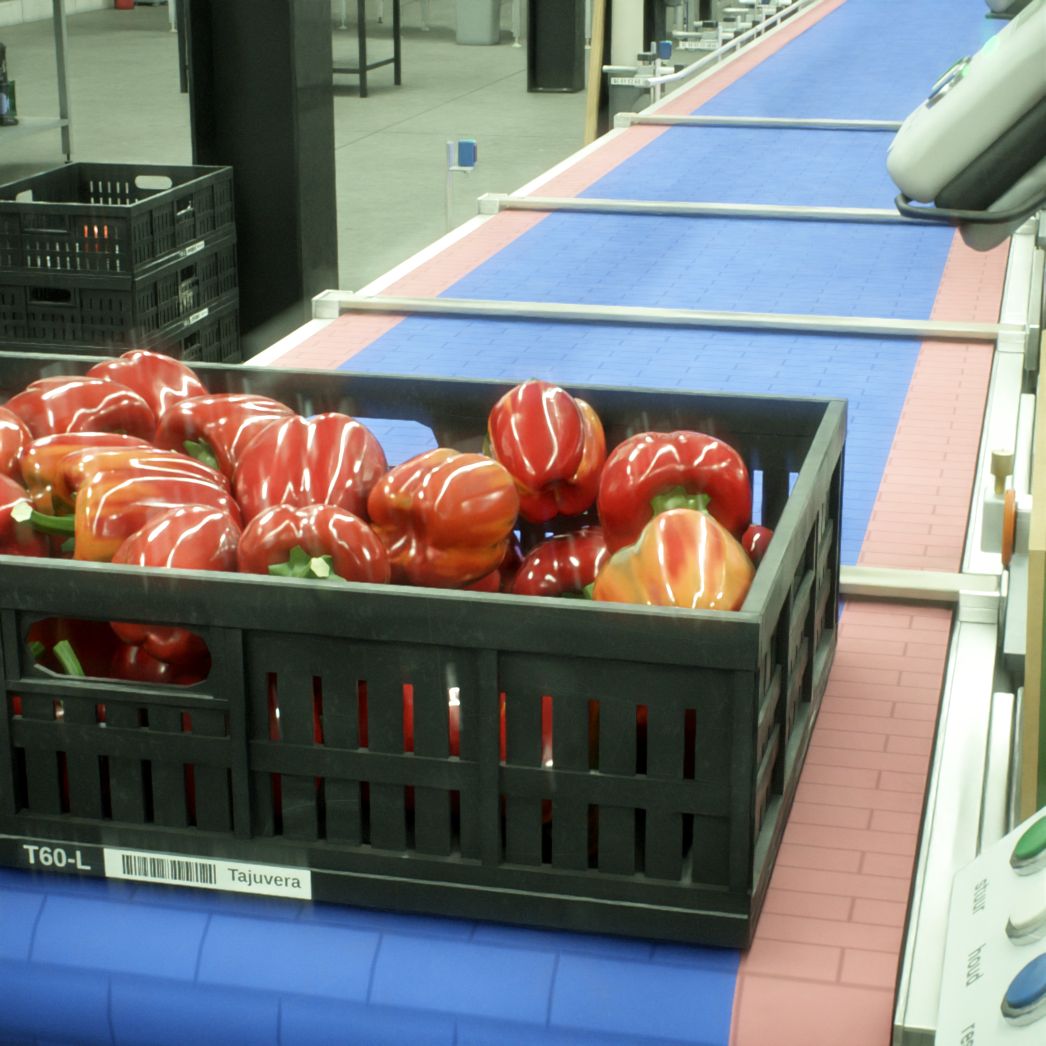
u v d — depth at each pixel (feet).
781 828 3.553
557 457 4.069
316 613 3.203
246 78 17.787
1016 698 11.897
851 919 3.344
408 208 27.758
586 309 7.450
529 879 3.254
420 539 3.675
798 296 7.899
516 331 7.348
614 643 3.106
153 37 51.938
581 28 40.441
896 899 3.407
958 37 18.176
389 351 7.064
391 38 51.534
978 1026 2.170
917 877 3.508
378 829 3.312
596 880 3.228
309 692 3.271
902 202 4.249
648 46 32.951
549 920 3.262
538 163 31.590
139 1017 3.378
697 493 3.727
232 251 16.994
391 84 41.839
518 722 3.204
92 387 4.138
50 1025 3.429
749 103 13.670
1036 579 2.739
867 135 12.183
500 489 3.735
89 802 3.419
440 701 3.224
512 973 3.267
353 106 38.398
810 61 16.242
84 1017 3.403
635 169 10.948
